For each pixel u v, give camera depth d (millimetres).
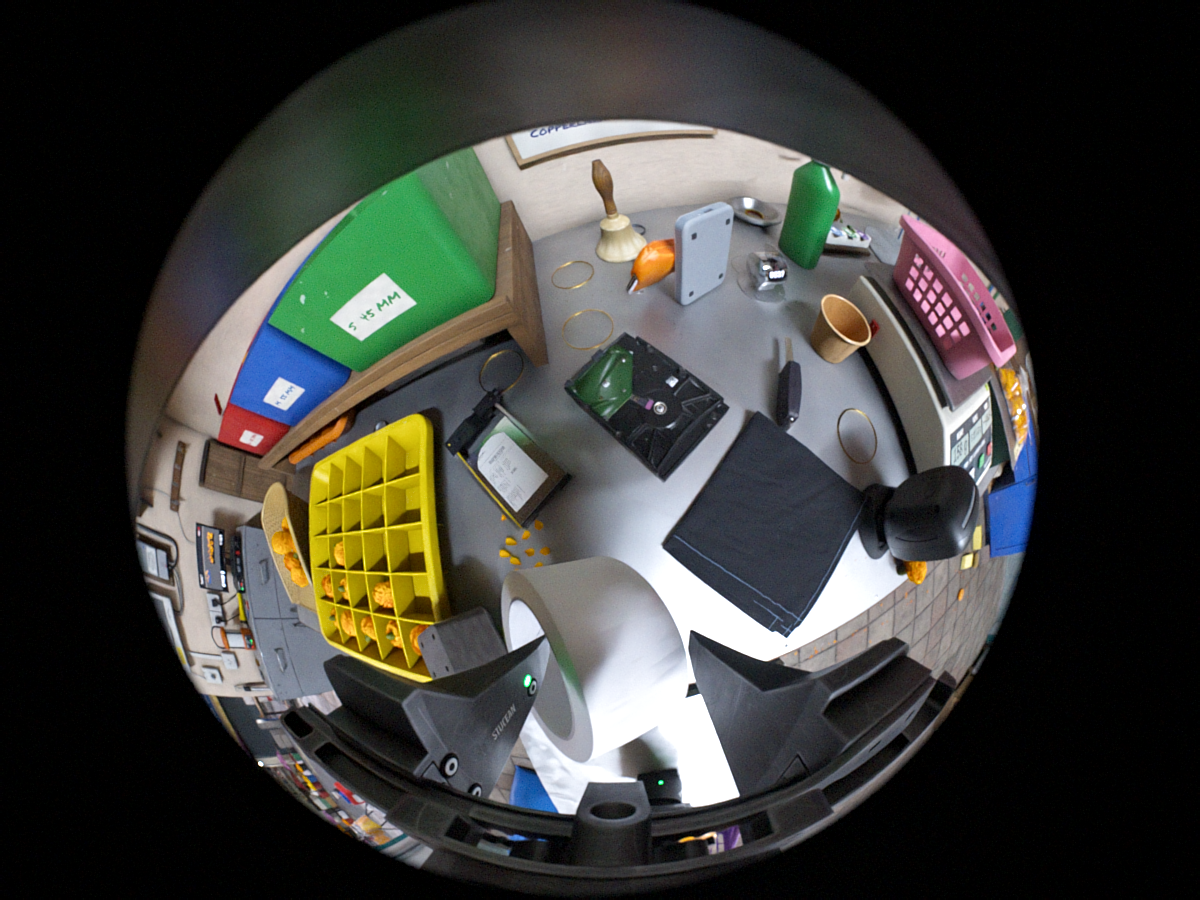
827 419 231
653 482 265
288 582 347
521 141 239
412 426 320
